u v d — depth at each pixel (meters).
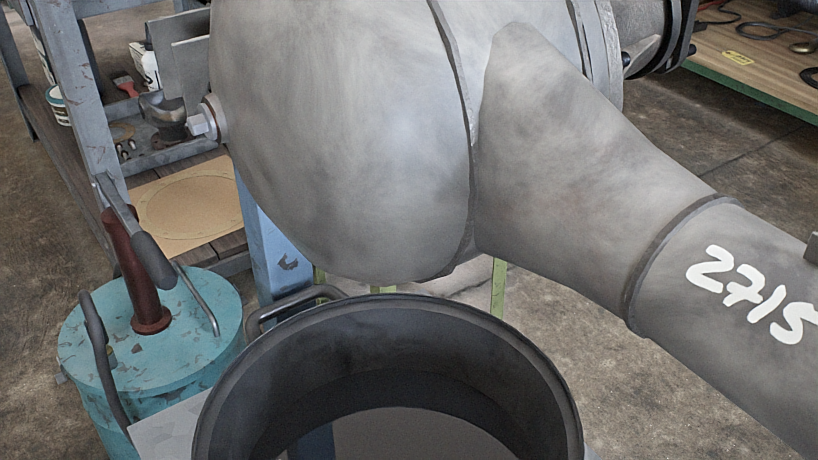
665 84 2.533
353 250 0.470
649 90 2.501
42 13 1.167
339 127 0.417
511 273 1.783
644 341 1.604
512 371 0.900
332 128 0.420
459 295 1.725
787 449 1.388
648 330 0.366
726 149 2.204
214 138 0.530
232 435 0.845
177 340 1.203
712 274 0.334
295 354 0.922
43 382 1.539
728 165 2.137
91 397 1.173
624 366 1.550
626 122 0.403
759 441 1.402
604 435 1.416
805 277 0.318
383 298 0.947
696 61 2.337
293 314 0.998
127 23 3.009
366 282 0.524
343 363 0.967
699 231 0.347
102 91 2.170
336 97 0.411
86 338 1.210
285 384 0.925
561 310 1.682
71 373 1.154
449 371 0.970
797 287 0.315
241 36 0.450
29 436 1.434
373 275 0.497
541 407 0.859
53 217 1.986
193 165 1.879
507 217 0.424
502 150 0.413
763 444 1.397
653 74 2.593
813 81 2.173
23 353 1.603
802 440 0.310
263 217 0.888
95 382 1.138
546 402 0.848
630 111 2.391
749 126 2.306
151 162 1.856
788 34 2.446
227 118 0.514
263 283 0.974
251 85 0.455
